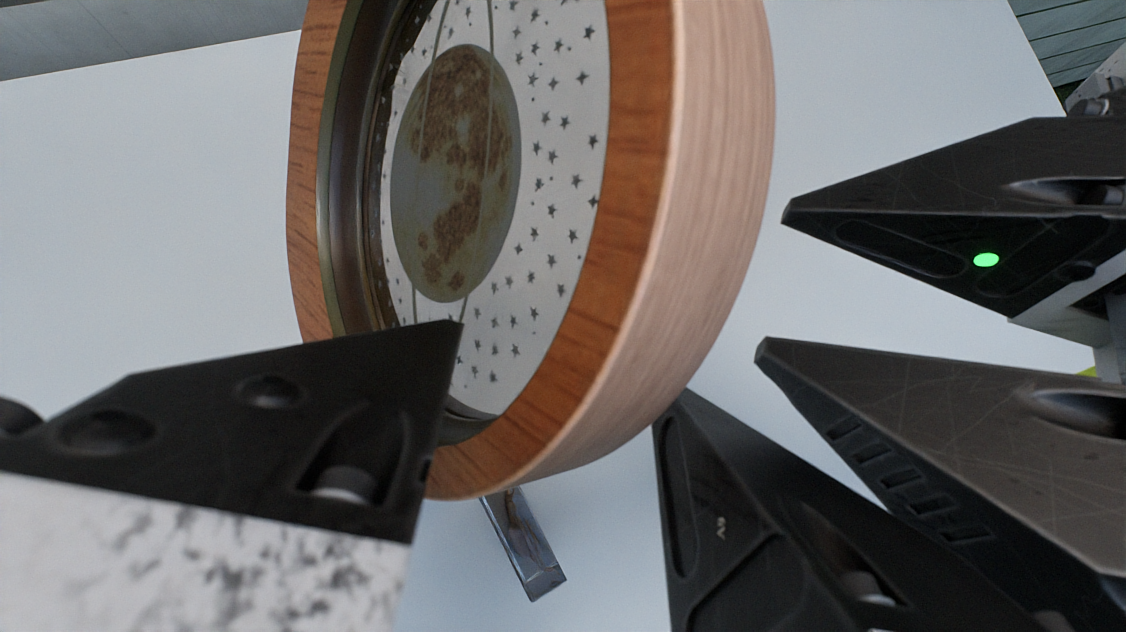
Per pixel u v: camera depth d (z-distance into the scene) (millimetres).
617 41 66
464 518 386
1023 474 78
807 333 458
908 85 529
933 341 475
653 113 62
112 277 383
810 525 69
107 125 404
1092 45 1339
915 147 515
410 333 87
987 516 80
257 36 484
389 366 72
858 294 473
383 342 80
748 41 71
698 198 65
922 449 84
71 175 392
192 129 413
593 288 70
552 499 398
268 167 416
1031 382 85
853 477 438
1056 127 112
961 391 87
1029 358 486
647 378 77
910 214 111
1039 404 84
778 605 60
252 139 418
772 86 75
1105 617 72
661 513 92
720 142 66
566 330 74
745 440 88
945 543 90
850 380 94
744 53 70
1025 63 558
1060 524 73
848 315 467
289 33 441
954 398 87
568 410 74
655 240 62
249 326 390
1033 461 79
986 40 557
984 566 86
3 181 385
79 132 399
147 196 398
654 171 62
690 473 86
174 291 387
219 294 391
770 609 61
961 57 547
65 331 371
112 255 386
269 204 410
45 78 404
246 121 420
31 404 359
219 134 415
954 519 85
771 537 64
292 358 65
